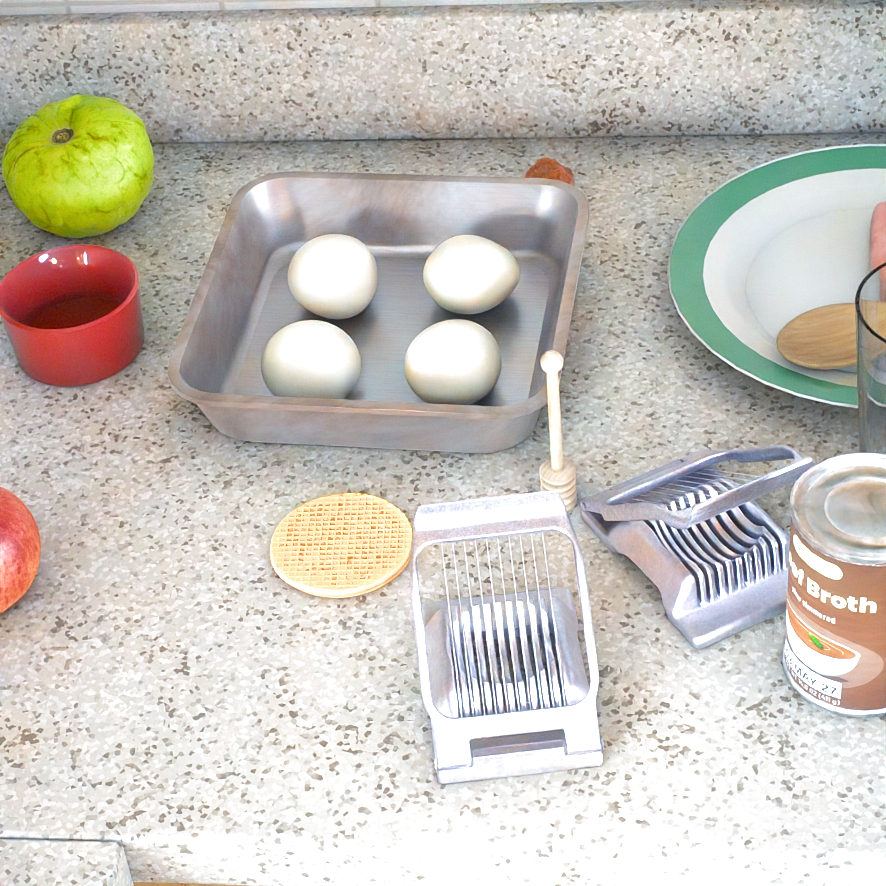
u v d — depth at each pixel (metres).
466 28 1.445
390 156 1.498
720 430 1.256
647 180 1.452
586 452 1.251
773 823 1.040
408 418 1.231
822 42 1.427
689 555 1.163
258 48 1.471
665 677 1.116
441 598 1.171
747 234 1.375
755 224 1.381
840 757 1.067
